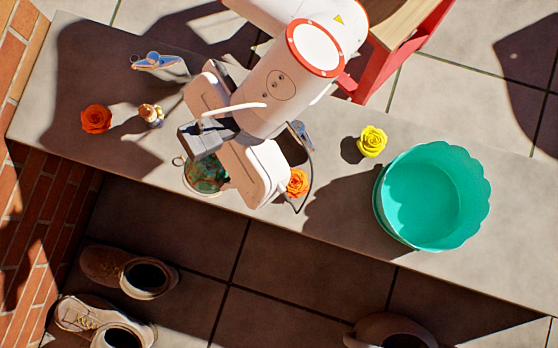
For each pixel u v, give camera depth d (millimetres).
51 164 1236
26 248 1248
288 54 551
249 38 1642
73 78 1033
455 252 984
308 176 1005
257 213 994
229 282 1530
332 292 1524
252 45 1639
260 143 687
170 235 1548
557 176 1007
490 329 1510
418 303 1520
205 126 626
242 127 642
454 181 998
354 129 1020
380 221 958
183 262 1536
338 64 579
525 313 1517
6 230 1136
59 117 1021
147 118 969
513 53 1637
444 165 987
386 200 997
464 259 982
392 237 988
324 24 613
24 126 1018
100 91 1030
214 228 1551
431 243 981
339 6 652
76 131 1017
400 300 1521
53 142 1014
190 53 1042
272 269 1534
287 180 695
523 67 1630
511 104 1612
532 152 1589
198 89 711
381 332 1334
